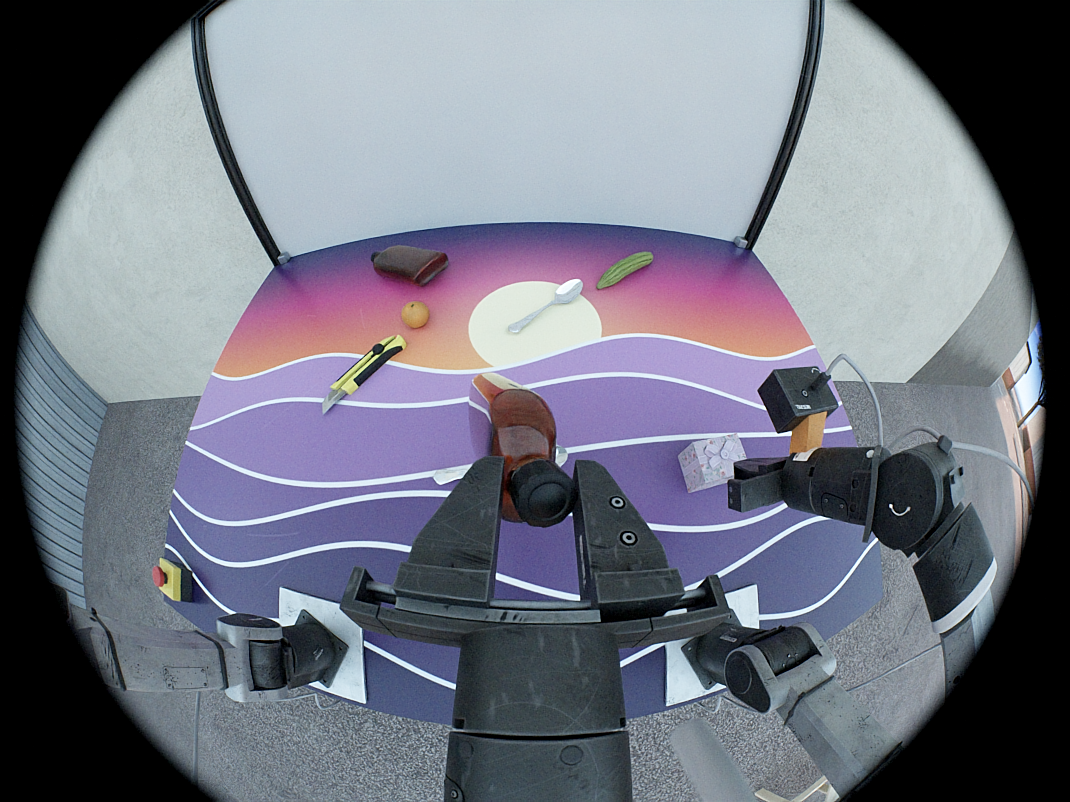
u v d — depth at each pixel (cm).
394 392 49.3
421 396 48.9
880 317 97.0
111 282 48.0
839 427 44.9
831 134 37.4
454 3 23.6
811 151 45.7
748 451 43.5
